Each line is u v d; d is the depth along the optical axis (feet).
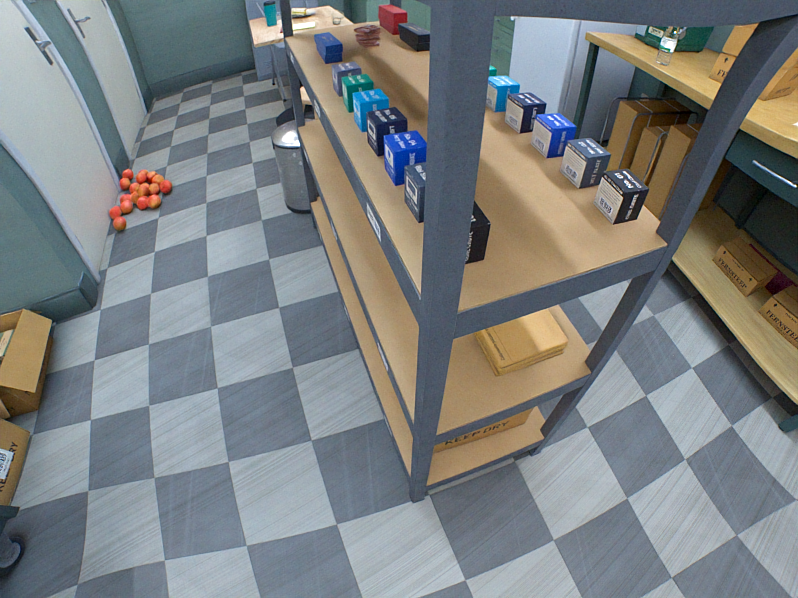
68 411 4.592
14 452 4.019
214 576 3.466
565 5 0.858
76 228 5.637
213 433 4.559
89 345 5.322
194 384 4.976
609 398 4.770
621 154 6.445
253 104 10.232
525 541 3.749
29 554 3.481
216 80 11.875
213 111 10.171
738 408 4.493
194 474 4.209
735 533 3.539
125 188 7.828
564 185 2.275
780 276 5.347
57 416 4.530
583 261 1.882
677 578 3.308
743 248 5.252
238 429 4.605
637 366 5.039
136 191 7.403
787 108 3.936
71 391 4.797
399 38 4.139
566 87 7.275
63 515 3.722
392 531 3.884
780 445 4.122
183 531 3.756
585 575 3.435
